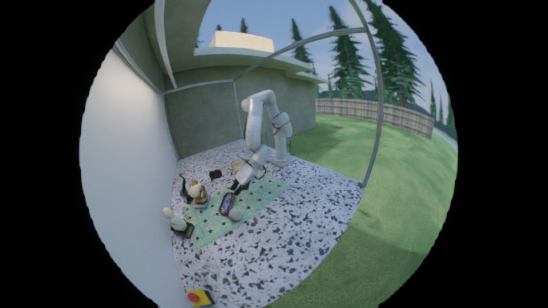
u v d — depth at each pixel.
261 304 0.131
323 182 0.683
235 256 0.321
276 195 0.637
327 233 0.371
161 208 0.412
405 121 4.537
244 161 0.943
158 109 0.816
